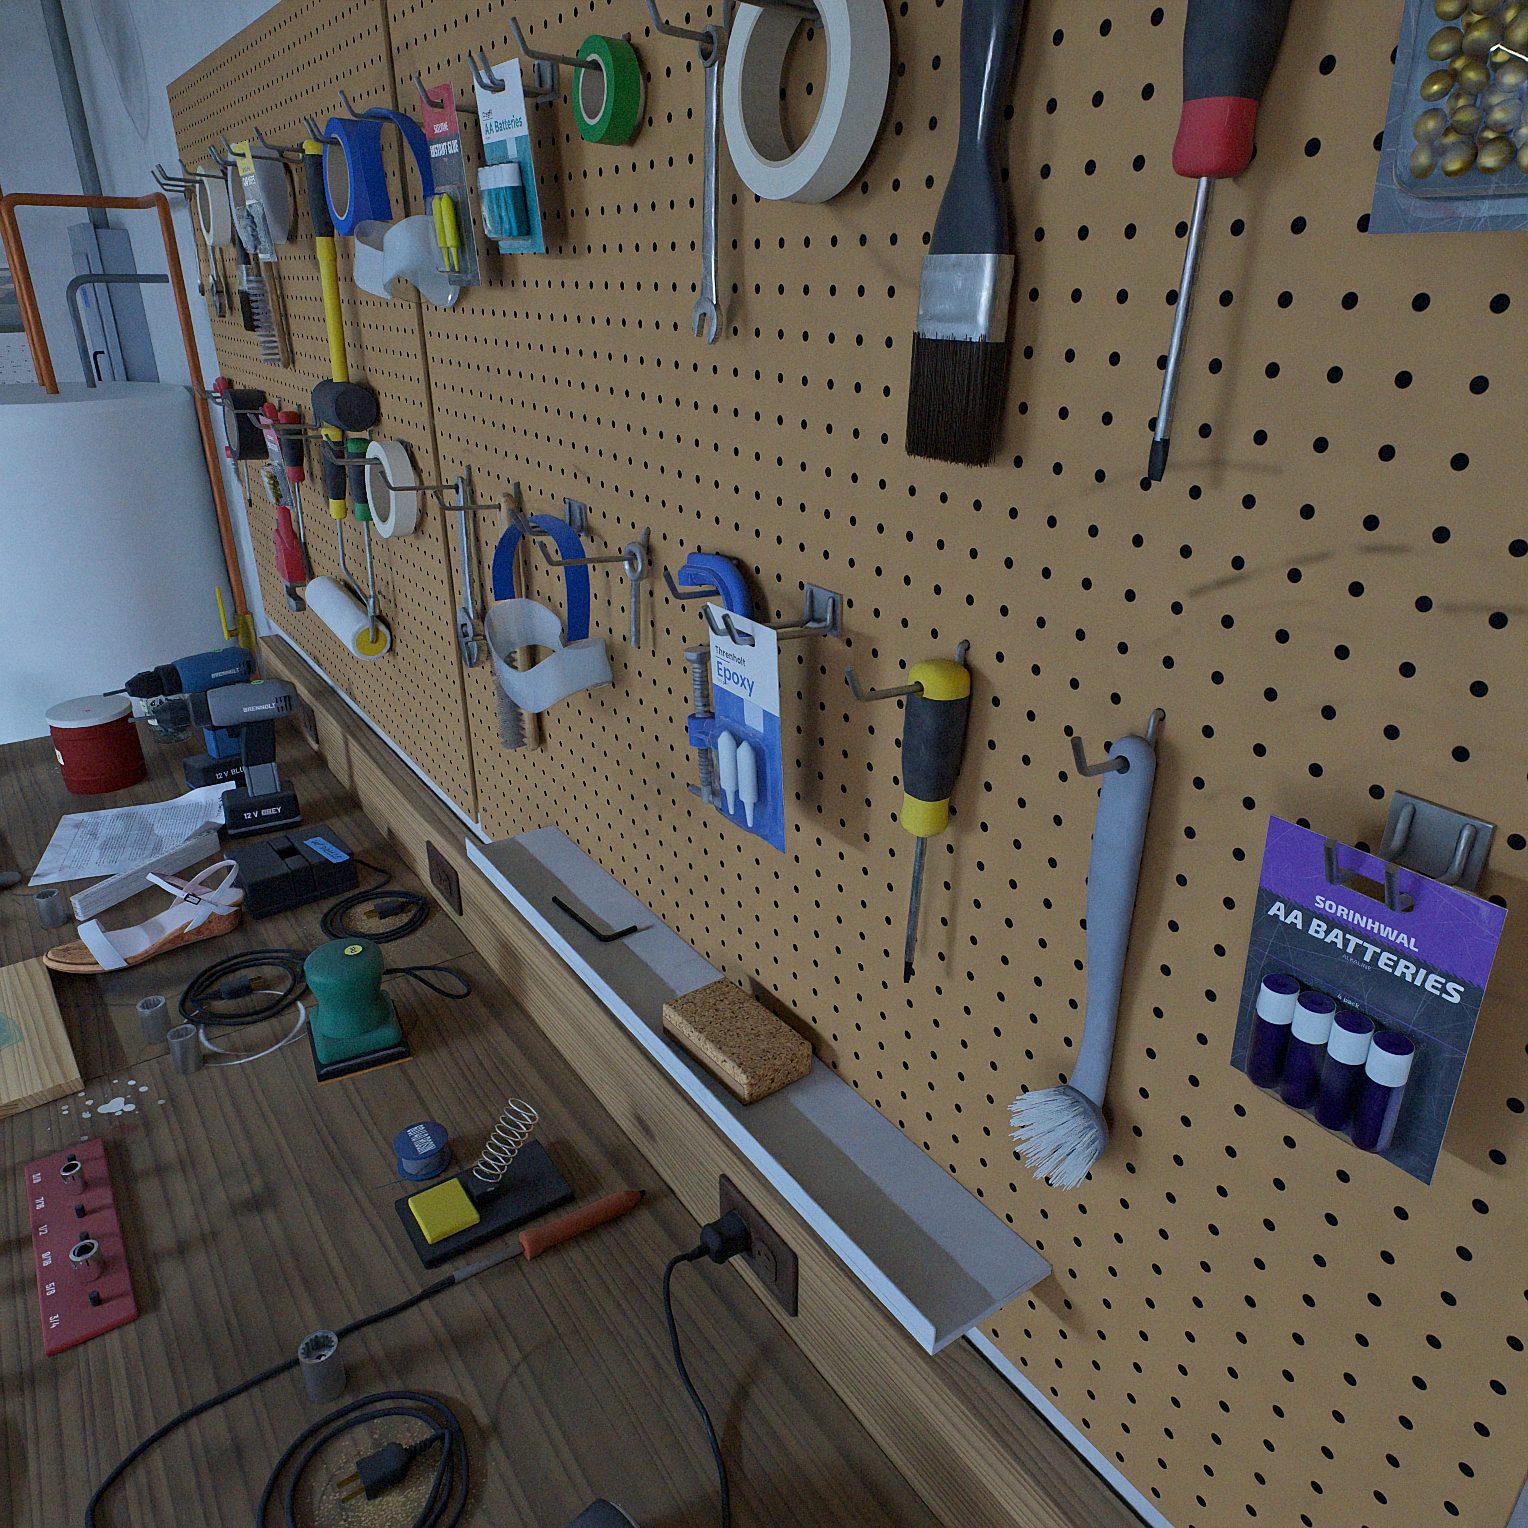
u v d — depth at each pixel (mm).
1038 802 590
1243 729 479
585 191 835
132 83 2301
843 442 655
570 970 1223
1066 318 506
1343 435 416
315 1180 1113
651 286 789
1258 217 423
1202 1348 583
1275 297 425
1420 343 387
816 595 706
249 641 2400
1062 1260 661
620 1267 1017
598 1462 851
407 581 1437
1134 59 450
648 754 967
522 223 836
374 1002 1272
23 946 1497
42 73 3153
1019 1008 641
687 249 742
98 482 2223
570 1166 1131
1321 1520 544
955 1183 729
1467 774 407
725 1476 836
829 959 799
